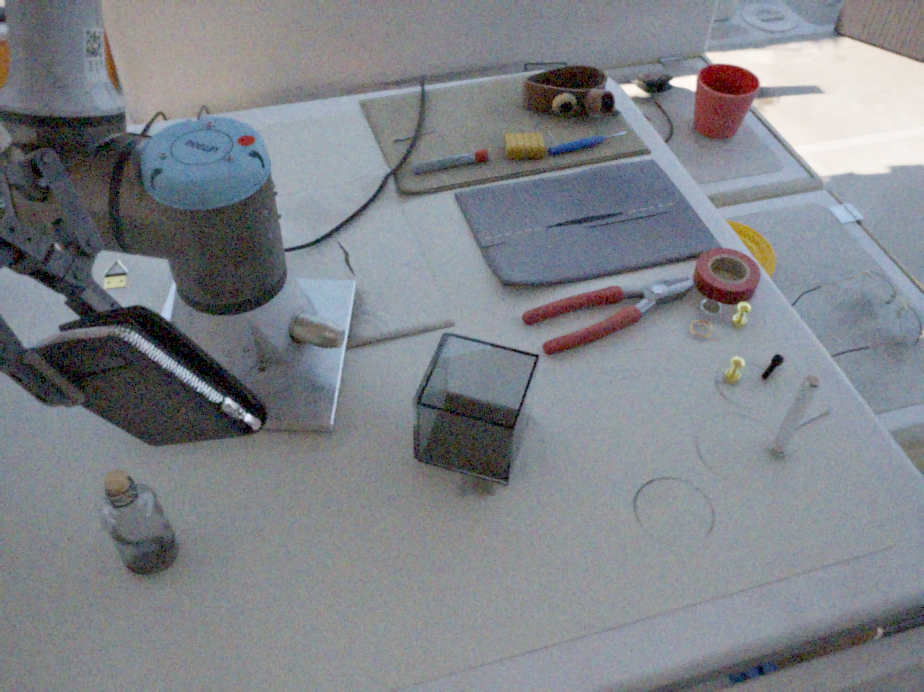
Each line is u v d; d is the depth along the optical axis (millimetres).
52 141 601
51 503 658
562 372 763
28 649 581
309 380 731
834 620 613
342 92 1534
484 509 665
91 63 610
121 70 1398
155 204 604
